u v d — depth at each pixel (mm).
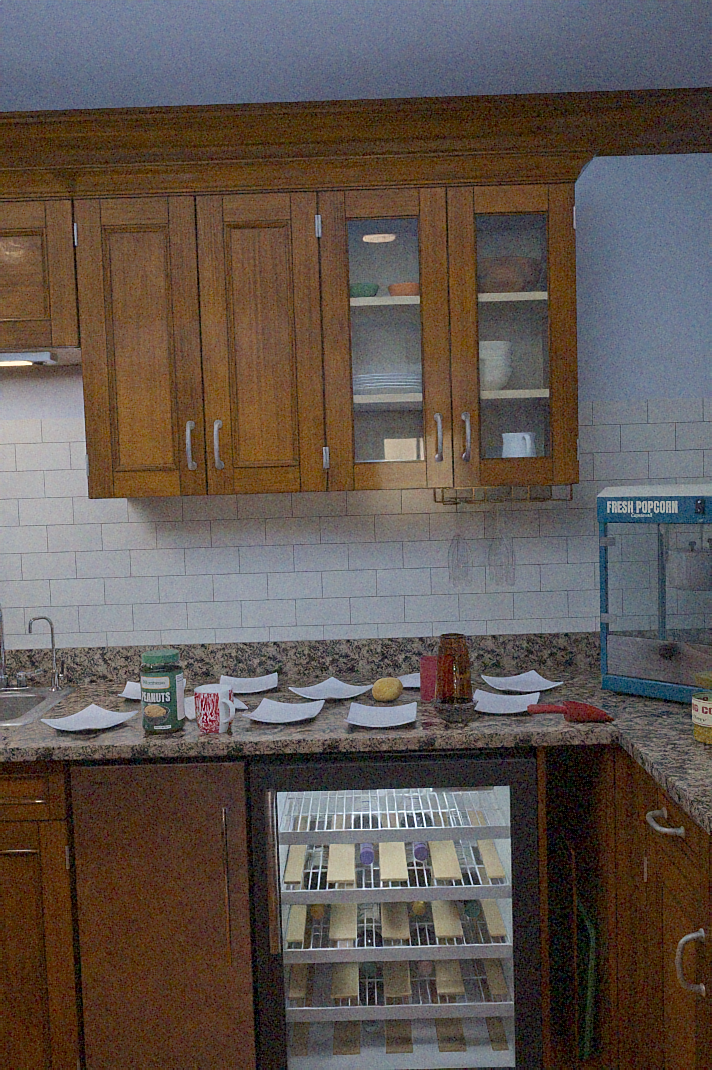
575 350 2144
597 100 2350
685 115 2380
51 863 1961
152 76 2175
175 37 1990
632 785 1935
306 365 2150
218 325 2145
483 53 2111
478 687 2325
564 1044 2129
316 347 2147
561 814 2404
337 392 2153
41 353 2202
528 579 2511
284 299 2148
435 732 1925
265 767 1899
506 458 2165
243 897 1963
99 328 2146
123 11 1875
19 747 1912
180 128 2381
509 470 2163
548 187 2121
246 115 2359
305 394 2154
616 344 2478
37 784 1958
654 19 1978
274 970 1926
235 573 2514
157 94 2276
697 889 1569
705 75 2266
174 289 2140
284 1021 1937
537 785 1946
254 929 2023
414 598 2516
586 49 2107
